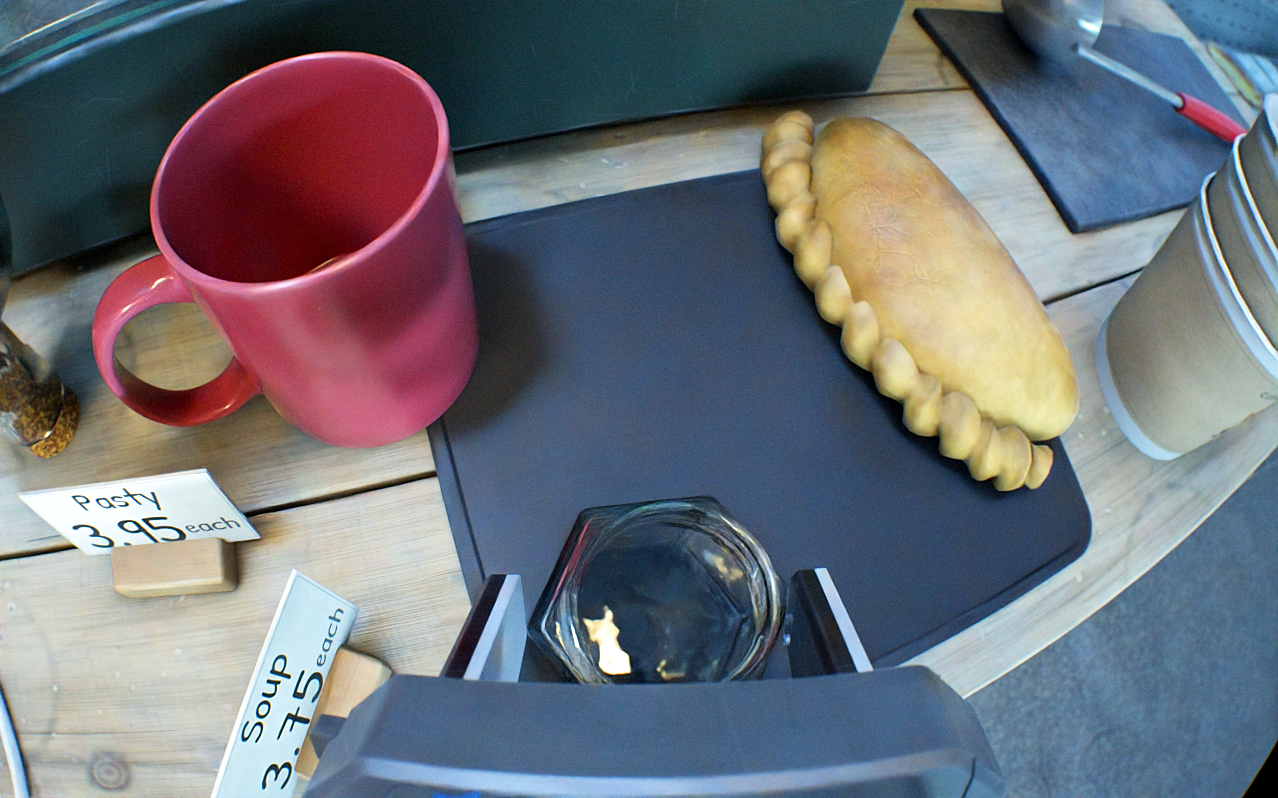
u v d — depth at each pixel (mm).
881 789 84
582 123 289
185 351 251
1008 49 367
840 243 250
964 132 333
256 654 202
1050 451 225
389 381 204
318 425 220
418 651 208
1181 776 858
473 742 99
